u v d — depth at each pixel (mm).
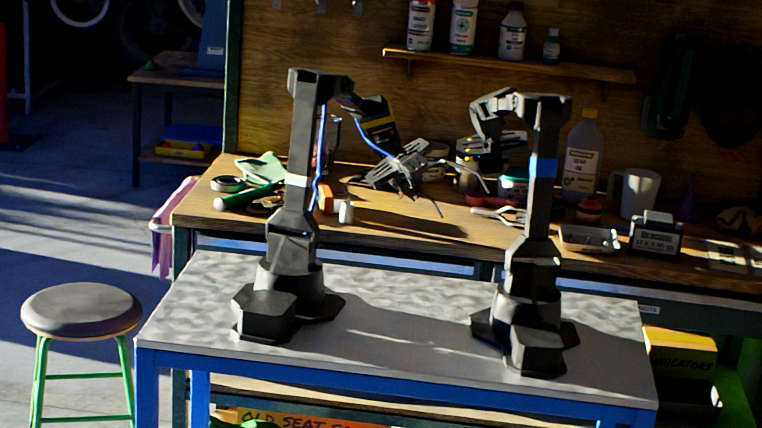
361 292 2467
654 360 3089
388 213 2800
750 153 2950
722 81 2794
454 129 3045
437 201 2903
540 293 2295
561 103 2158
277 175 2965
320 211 2782
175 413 2959
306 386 2944
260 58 3036
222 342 2218
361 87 3032
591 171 2886
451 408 2889
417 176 2523
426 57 2874
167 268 2926
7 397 3746
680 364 3088
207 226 2715
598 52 2899
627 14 2845
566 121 2187
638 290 2605
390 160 2597
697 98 2910
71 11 6945
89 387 3837
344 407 2894
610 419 2144
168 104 5985
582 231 2751
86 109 6856
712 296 2587
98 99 7074
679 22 2833
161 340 2211
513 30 2830
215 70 5416
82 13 7132
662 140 2972
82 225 5140
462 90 2996
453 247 2650
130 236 5050
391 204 2860
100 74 7656
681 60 2837
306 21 2975
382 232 2682
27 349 4052
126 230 5112
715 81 2808
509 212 2867
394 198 2902
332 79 2204
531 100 2158
